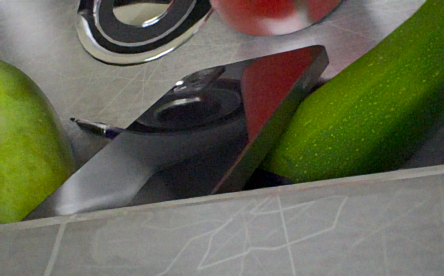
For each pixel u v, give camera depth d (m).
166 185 0.219
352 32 0.330
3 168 0.294
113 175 0.245
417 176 0.099
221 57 0.353
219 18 0.366
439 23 0.270
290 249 0.101
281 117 0.253
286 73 0.288
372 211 0.099
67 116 0.372
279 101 0.258
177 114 0.287
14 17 0.429
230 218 0.107
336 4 0.335
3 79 0.332
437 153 0.285
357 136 0.254
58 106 0.378
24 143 0.304
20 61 0.408
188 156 0.237
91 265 0.112
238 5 0.326
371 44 0.323
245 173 0.221
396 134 0.258
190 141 0.250
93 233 0.115
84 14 0.405
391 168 0.264
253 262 0.102
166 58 0.366
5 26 0.428
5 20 0.431
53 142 0.314
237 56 0.349
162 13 0.379
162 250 0.108
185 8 0.378
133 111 0.357
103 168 0.256
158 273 0.107
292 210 0.104
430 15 0.274
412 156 0.289
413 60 0.264
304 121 0.259
